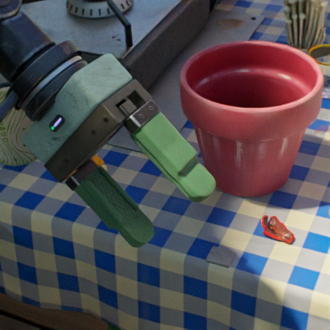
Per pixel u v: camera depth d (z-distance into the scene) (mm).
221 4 1110
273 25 1042
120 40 844
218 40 1001
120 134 819
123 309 727
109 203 560
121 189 576
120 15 832
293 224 686
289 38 942
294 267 640
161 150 501
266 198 720
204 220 696
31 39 519
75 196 735
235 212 704
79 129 517
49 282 758
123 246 681
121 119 497
